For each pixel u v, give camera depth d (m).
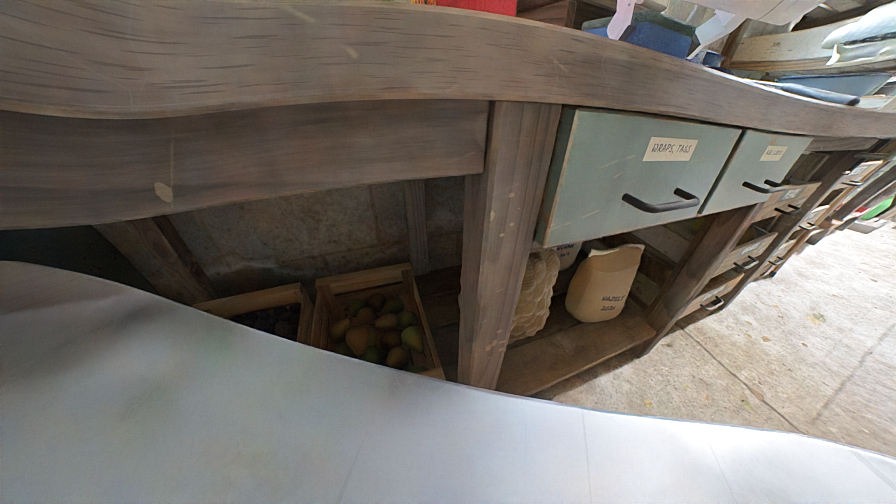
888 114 0.370
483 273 0.268
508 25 0.111
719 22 0.182
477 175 0.226
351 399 0.061
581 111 0.182
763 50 0.813
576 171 0.215
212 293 0.690
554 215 0.237
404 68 0.108
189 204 0.139
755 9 0.159
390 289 0.809
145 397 0.054
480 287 0.281
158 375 0.059
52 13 0.064
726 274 0.959
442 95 0.122
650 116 0.210
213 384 0.059
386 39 0.098
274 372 0.064
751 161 0.329
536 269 0.570
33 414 0.050
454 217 0.946
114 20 0.067
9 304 0.074
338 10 0.086
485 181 0.213
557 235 0.255
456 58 0.113
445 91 0.120
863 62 0.654
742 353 0.857
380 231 0.866
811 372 0.786
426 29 0.101
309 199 0.714
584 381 0.776
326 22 0.087
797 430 0.632
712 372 0.796
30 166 0.105
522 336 0.668
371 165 0.173
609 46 0.133
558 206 0.232
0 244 0.407
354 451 0.051
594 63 0.137
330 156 0.159
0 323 0.069
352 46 0.095
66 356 0.061
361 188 0.756
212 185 0.139
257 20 0.079
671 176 0.271
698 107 0.188
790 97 0.231
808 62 0.728
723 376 0.782
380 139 0.165
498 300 0.305
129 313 0.074
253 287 0.798
